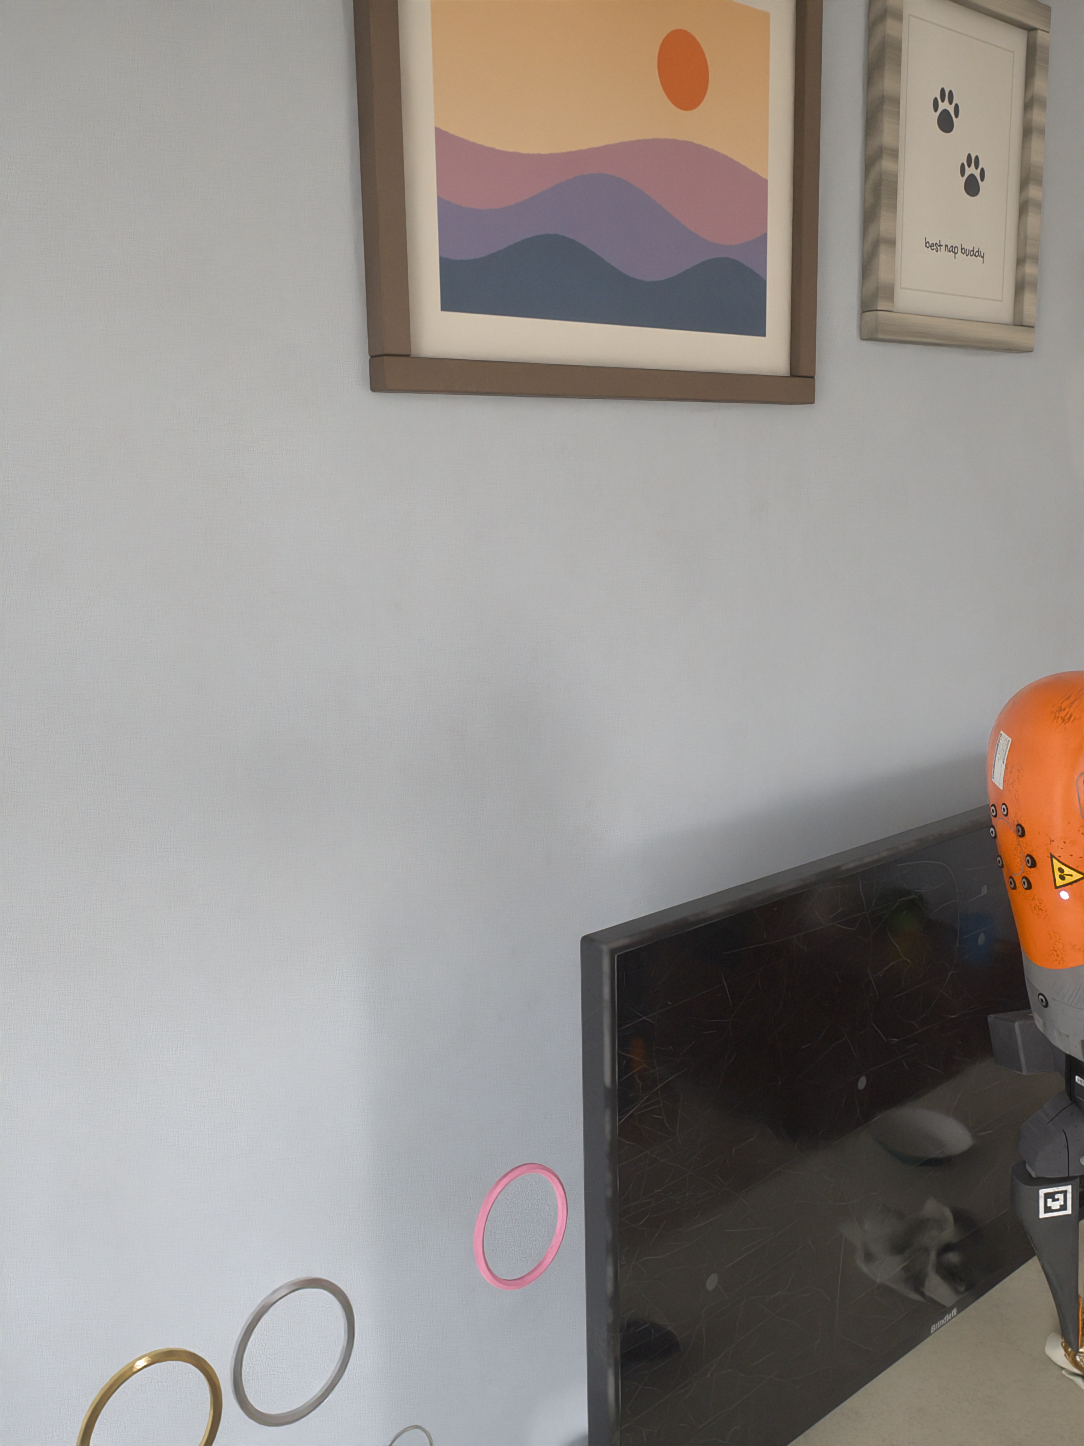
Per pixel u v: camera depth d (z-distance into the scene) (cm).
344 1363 64.5
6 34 61.5
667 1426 82.3
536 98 81.0
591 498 89.5
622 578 92.4
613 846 95.4
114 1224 73.3
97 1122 71.8
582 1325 100.2
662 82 87.5
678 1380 82.5
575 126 83.2
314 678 77.1
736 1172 83.5
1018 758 65.1
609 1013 73.9
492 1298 93.5
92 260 65.5
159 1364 76.4
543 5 80.4
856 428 107.5
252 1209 79.2
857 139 102.7
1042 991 68.7
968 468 119.0
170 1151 75.0
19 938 67.6
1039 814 63.8
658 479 93.4
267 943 77.4
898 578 114.2
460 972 87.5
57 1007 69.5
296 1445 83.8
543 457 86.2
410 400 78.9
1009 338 117.3
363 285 75.7
